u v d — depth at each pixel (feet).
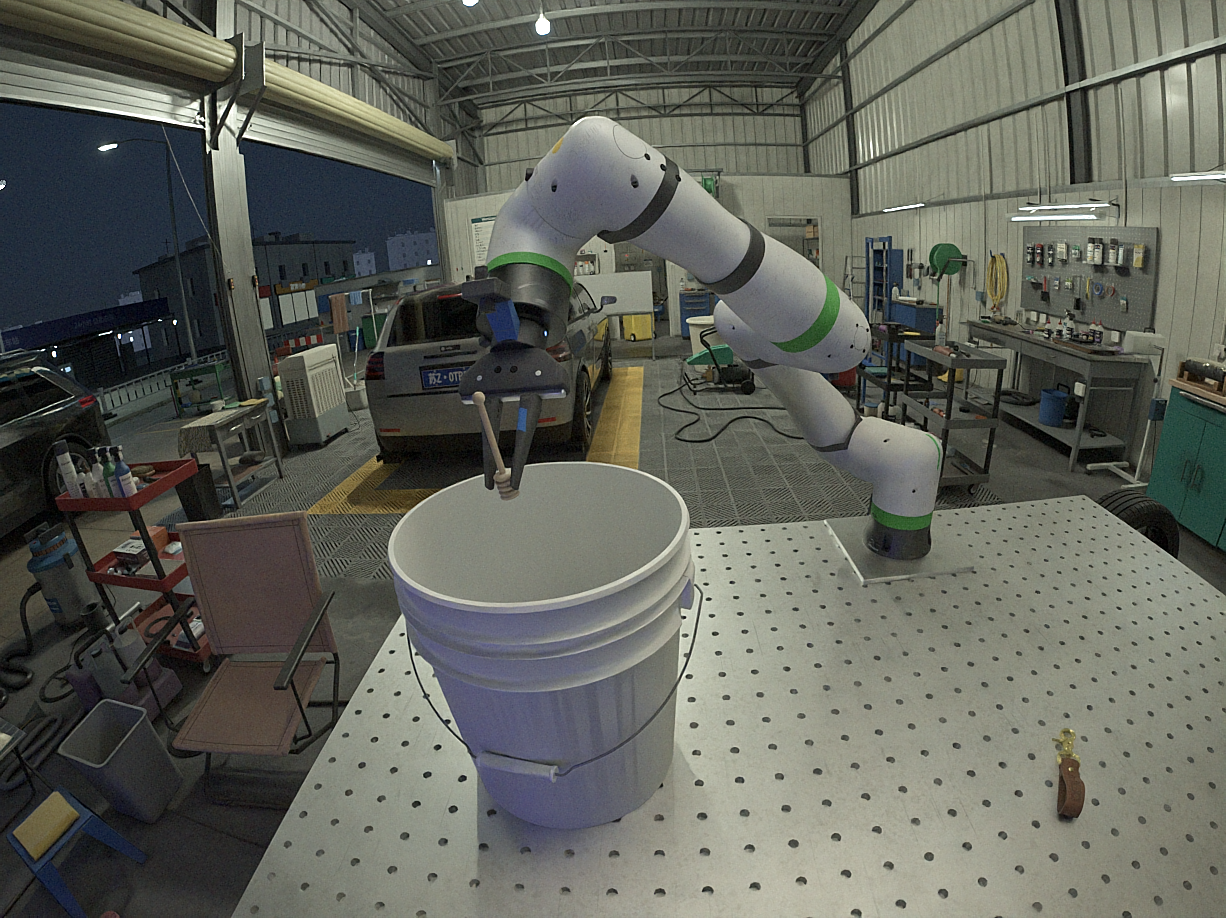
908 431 3.109
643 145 1.578
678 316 31.616
